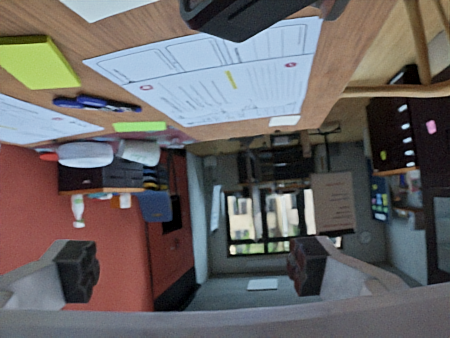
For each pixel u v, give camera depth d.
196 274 5.901
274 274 6.559
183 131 0.814
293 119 0.771
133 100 0.516
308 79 0.485
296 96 0.570
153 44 0.326
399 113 2.321
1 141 0.693
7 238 1.648
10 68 0.312
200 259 6.308
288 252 6.984
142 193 3.062
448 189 1.642
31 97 0.434
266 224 7.102
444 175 1.676
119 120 0.636
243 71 0.429
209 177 7.243
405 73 2.155
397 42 1.805
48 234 2.006
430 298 0.060
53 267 0.084
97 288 2.502
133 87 0.449
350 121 4.334
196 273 5.909
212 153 6.710
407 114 2.158
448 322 0.053
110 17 0.263
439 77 1.609
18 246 1.726
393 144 2.520
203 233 6.779
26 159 1.871
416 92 0.669
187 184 5.578
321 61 0.412
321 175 4.495
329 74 0.465
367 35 0.336
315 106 0.660
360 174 6.615
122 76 0.404
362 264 0.089
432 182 1.838
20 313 0.052
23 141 0.718
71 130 0.668
